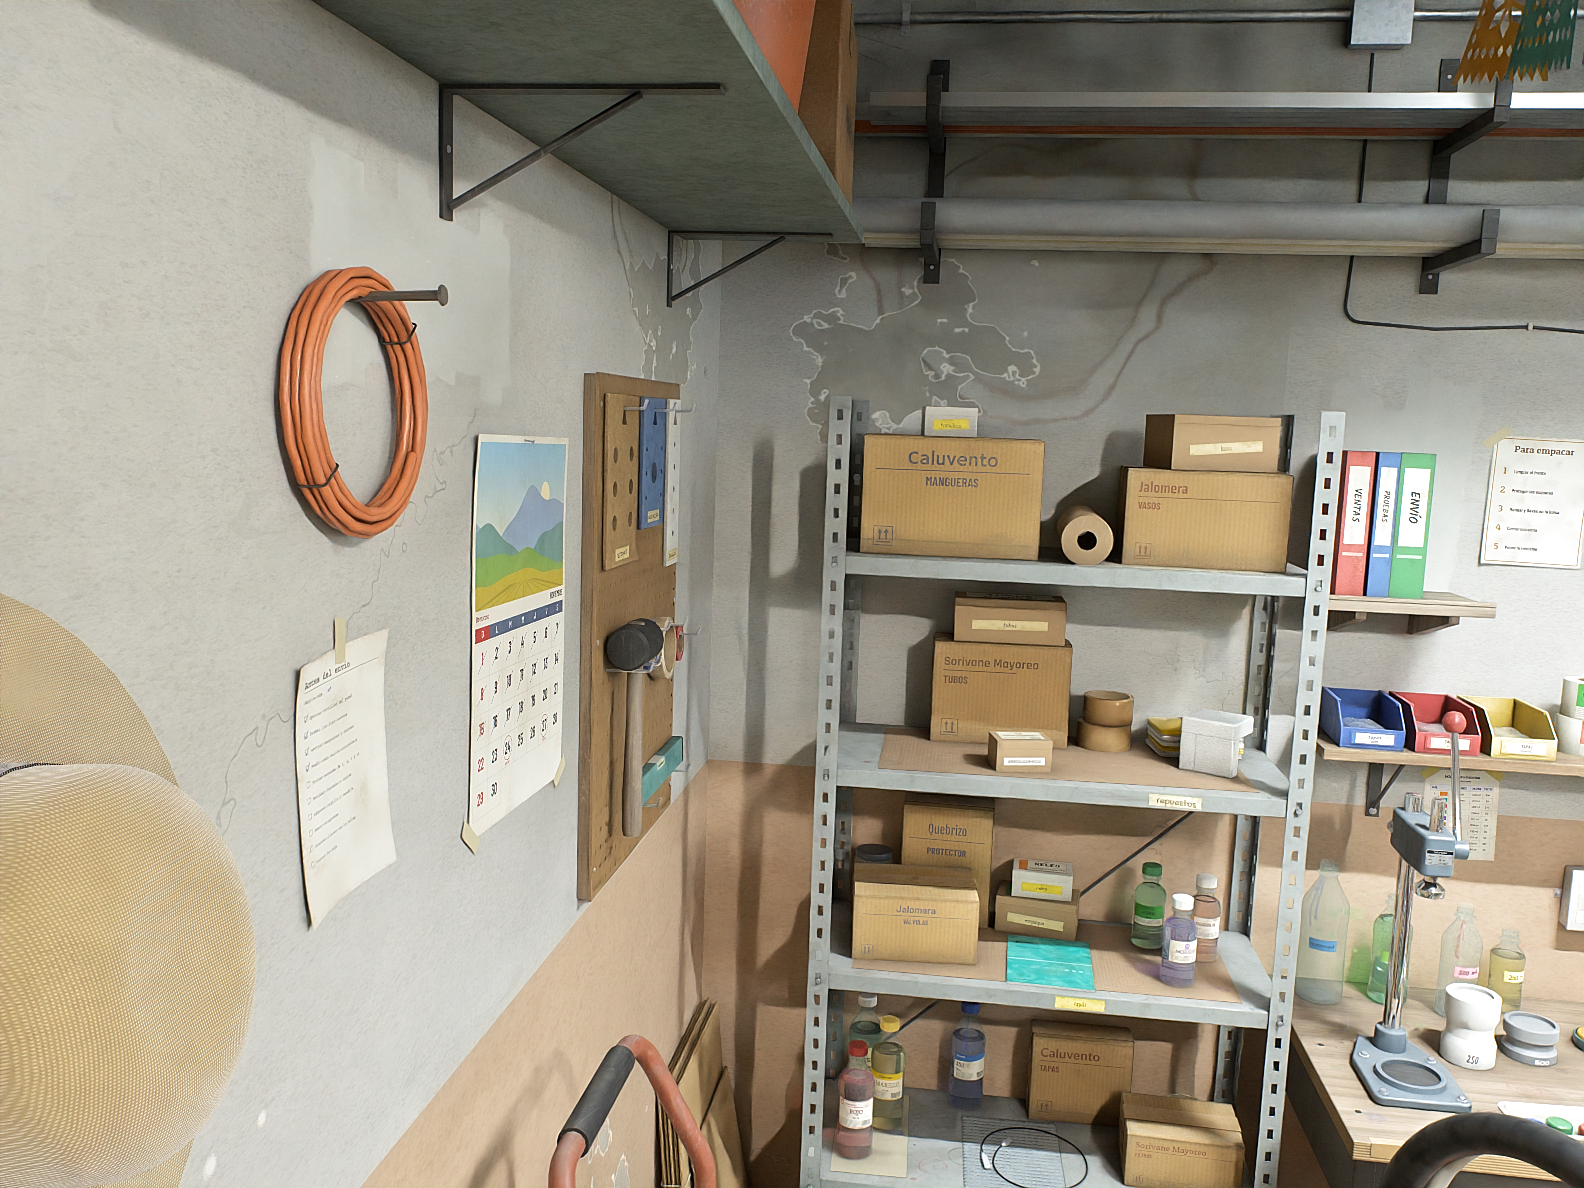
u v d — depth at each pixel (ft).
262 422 3.007
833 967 7.401
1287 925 8.162
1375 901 8.069
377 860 3.685
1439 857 6.535
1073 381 7.929
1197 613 8.000
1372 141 7.531
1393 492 7.134
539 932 5.231
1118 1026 8.393
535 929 5.179
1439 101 6.782
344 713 3.459
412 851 3.965
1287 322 7.718
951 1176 7.561
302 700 3.228
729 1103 8.581
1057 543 8.063
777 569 8.326
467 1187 4.579
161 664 2.677
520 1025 5.058
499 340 4.452
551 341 4.997
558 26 3.247
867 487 7.150
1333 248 7.337
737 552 8.348
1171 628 8.032
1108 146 7.733
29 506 2.279
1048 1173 7.624
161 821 1.931
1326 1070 6.942
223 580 2.884
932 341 8.010
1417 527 7.144
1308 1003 7.760
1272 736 8.030
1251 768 7.500
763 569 8.339
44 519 2.317
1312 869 8.098
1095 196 7.778
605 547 5.564
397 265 3.651
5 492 2.221
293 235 3.099
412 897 3.983
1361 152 7.546
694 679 7.980
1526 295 7.520
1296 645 7.942
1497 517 7.681
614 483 5.669
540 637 5.018
